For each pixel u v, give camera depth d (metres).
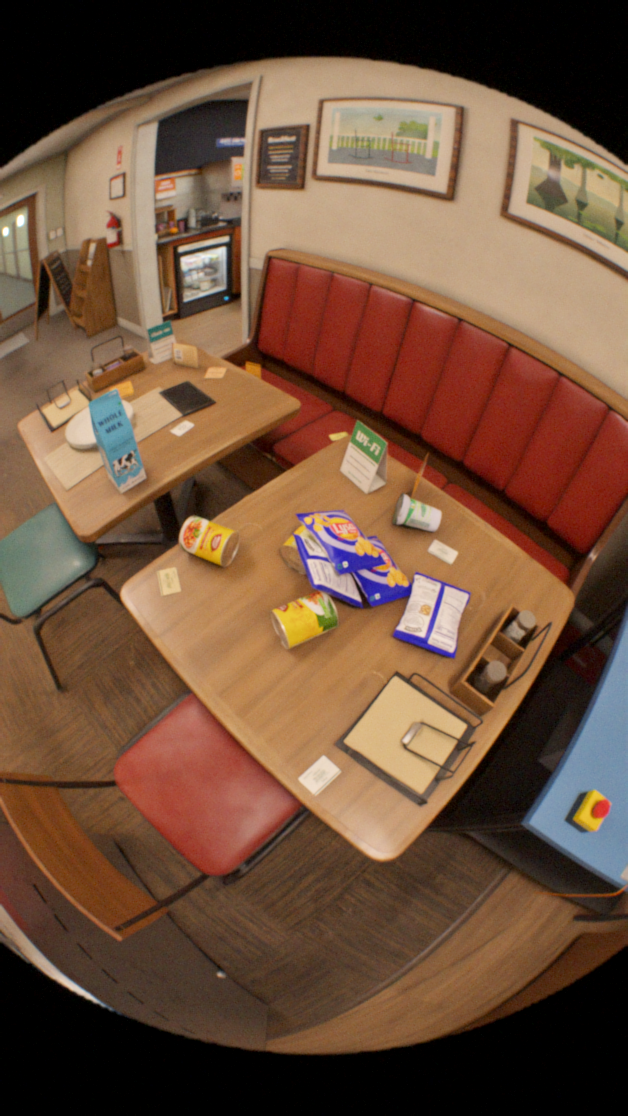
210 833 0.776
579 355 1.033
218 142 2.287
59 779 1.157
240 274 3.368
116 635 1.541
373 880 1.064
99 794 1.158
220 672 0.739
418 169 0.900
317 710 0.710
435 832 1.102
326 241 1.418
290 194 1.321
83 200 2.333
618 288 0.758
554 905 0.903
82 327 3.375
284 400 1.239
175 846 0.755
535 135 0.464
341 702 0.722
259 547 0.908
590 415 1.023
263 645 0.778
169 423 1.152
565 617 0.846
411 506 0.919
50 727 1.273
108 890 0.453
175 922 0.895
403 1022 0.562
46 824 0.494
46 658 1.205
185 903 0.954
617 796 0.579
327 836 1.164
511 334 1.099
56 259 2.847
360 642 0.793
